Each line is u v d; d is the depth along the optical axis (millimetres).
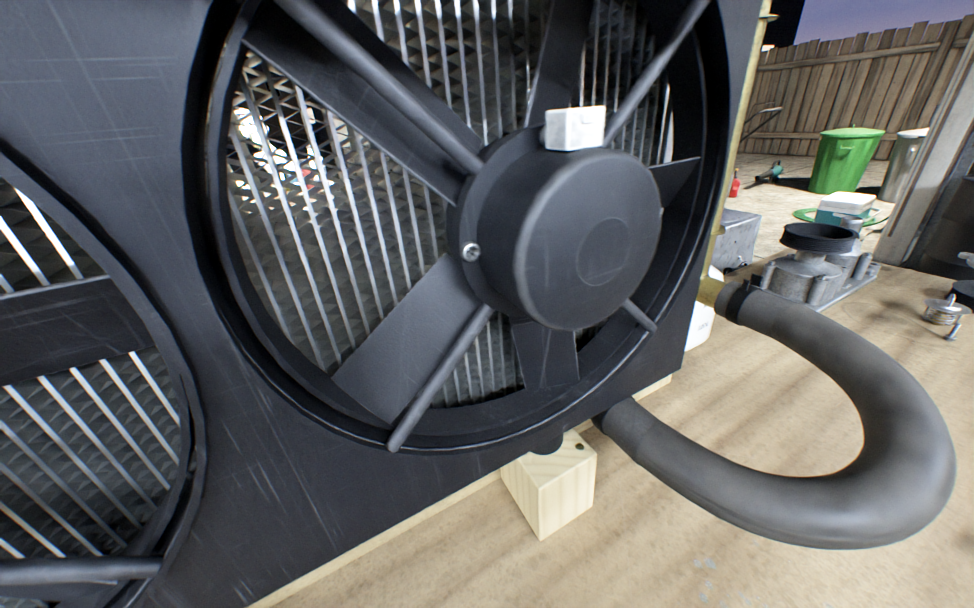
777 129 6569
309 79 122
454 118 165
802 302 671
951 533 327
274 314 188
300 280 181
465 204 151
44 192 93
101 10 88
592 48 210
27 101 88
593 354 275
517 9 188
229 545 164
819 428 438
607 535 349
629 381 281
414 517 365
